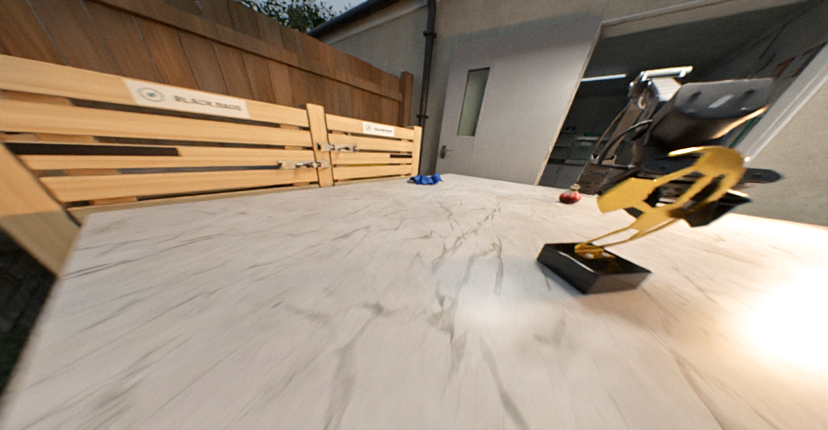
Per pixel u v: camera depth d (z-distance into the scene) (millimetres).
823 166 908
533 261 291
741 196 215
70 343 139
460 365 143
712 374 149
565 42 1179
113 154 440
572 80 1223
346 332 161
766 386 143
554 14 1232
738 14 1511
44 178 393
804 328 200
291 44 1204
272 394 119
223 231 315
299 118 692
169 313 167
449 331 169
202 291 193
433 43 1707
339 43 2311
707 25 1650
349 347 150
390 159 1107
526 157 1511
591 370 145
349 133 1550
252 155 631
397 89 1926
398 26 1833
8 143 355
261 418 108
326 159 823
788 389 142
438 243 326
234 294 192
